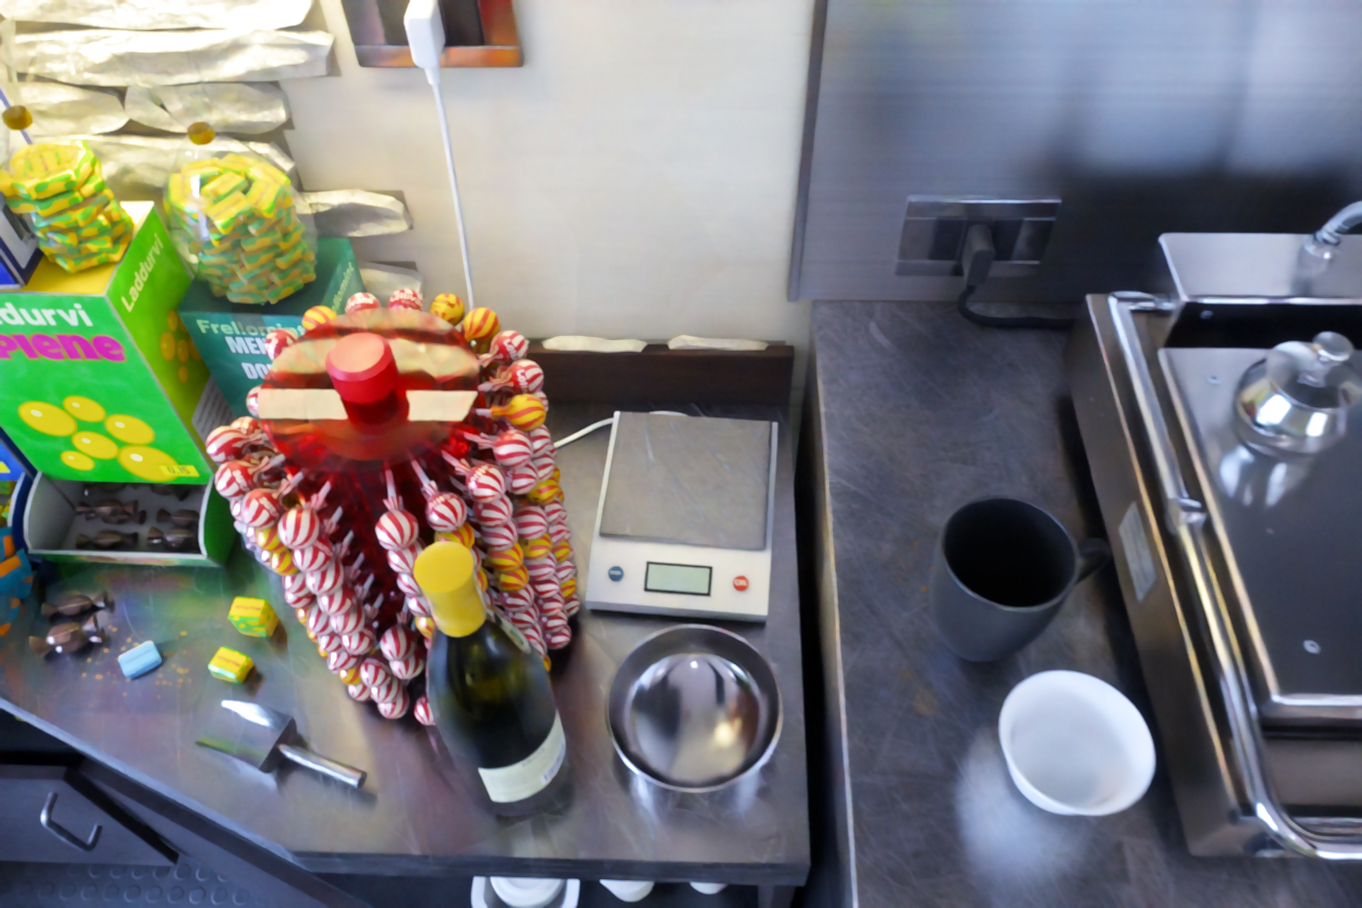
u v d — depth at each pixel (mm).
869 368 883
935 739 686
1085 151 800
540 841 778
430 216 874
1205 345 750
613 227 878
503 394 780
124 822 1370
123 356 784
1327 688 552
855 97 769
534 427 672
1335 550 603
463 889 1151
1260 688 565
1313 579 592
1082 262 888
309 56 747
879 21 721
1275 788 539
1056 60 740
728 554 884
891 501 801
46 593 912
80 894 1585
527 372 684
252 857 1193
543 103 786
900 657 722
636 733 816
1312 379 604
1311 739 587
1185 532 625
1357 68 738
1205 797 598
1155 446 666
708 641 842
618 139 809
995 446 831
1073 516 790
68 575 923
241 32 734
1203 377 684
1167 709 650
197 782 809
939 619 682
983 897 627
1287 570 596
